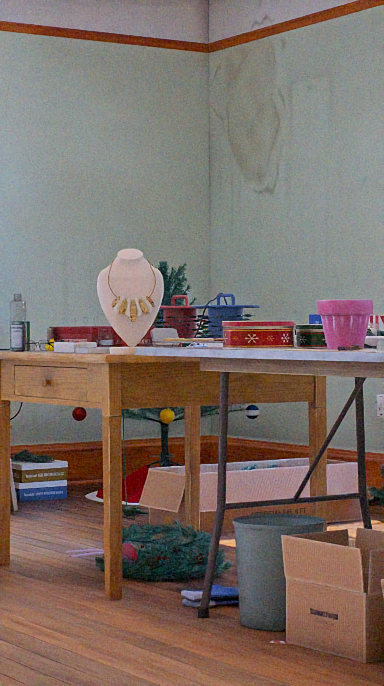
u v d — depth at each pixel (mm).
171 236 8088
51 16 7700
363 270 7122
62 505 6857
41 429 7688
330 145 7322
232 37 7968
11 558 5312
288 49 7599
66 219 7754
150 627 4091
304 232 7505
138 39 7951
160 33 8042
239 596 4113
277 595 4022
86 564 5170
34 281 7660
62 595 4582
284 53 7627
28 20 7632
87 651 3796
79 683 3458
